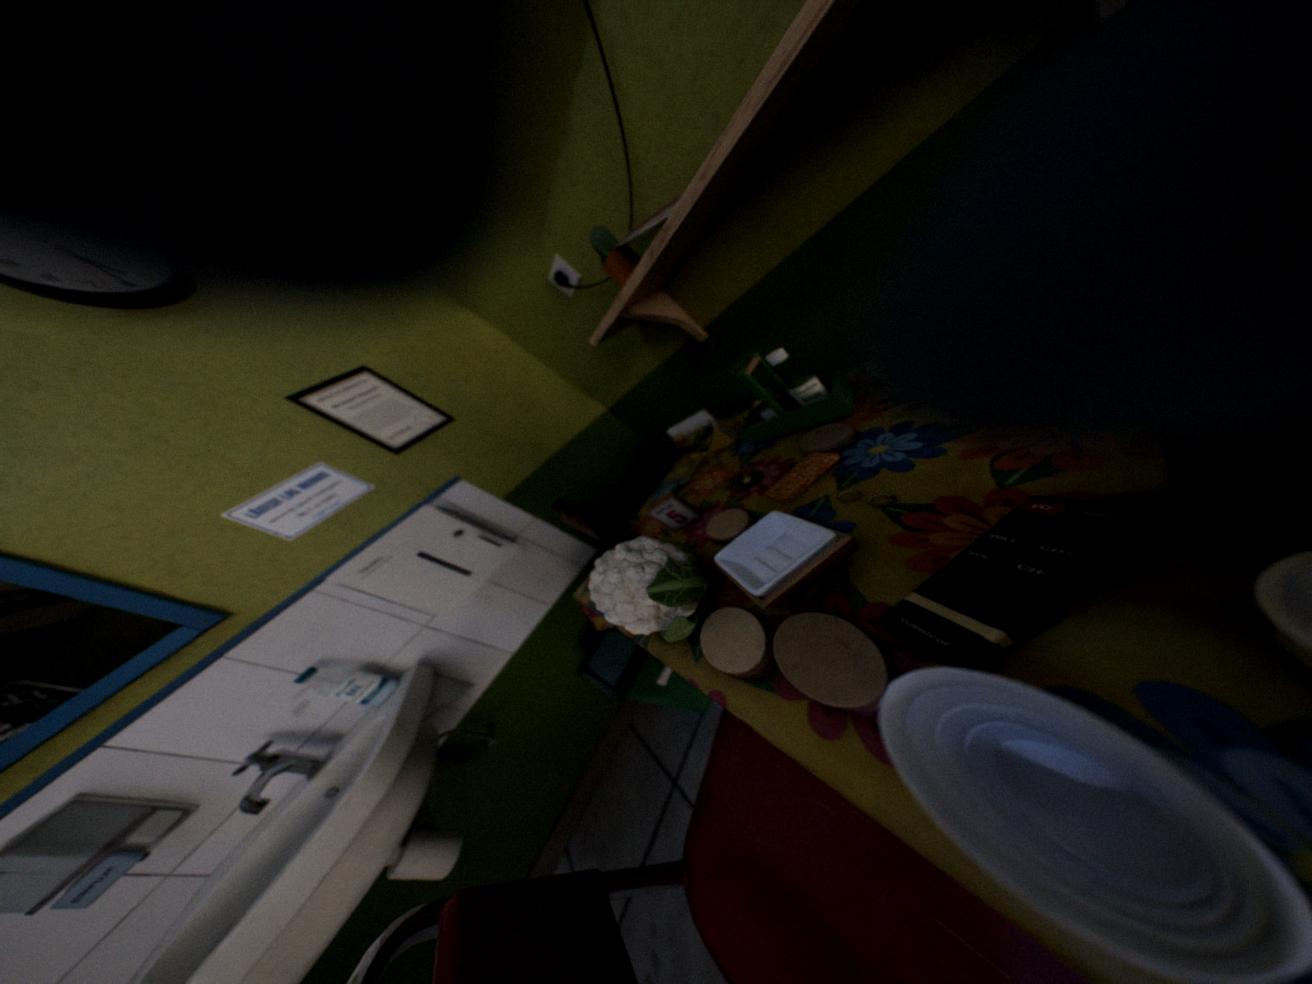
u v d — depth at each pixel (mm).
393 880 649
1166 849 103
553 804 836
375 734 593
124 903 487
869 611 225
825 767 176
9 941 436
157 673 554
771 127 351
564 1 387
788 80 286
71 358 583
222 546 629
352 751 577
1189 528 156
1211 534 148
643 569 317
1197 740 115
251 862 488
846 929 261
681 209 392
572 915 253
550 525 1006
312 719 635
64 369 576
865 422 410
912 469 299
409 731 509
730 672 241
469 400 966
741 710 230
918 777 105
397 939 218
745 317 656
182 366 656
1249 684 117
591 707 949
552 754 862
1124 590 154
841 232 471
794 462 449
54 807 475
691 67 392
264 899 340
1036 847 102
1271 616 95
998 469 243
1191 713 120
